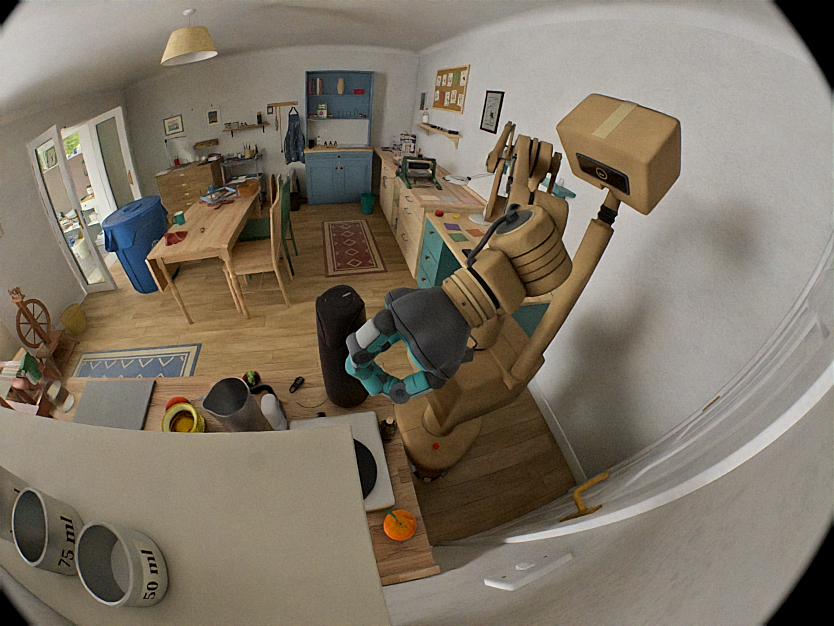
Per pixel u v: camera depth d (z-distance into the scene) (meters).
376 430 0.586
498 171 0.291
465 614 0.149
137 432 0.141
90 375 1.360
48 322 1.212
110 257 2.612
